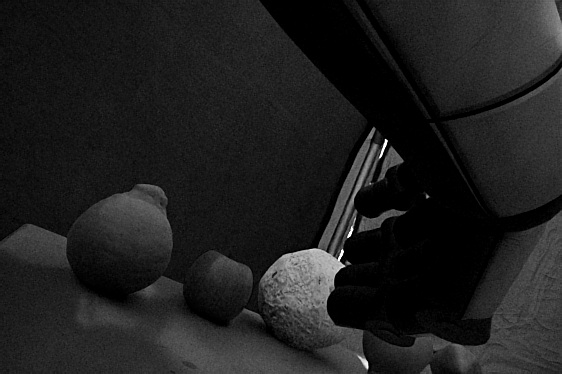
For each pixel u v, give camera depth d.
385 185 0.200
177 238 1.082
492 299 0.085
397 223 0.180
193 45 1.102
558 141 0.051
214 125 1.132
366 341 0.354
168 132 1.050
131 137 1.008
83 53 0.948
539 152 0.051
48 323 0.149
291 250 1.304
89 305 0.194
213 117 1.127
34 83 0.881
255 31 1.185
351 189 1.493
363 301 0.132
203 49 1.116
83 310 0.183
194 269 0.308
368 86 0.051
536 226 0.068
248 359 0.237
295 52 1.291
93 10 0.952
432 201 0.164
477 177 0.055
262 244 1.224
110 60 0.985
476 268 0.076
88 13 0.946
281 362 0.271
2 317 0.137
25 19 0.880
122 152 0.991
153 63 1.034
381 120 0.057
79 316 0.172
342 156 1.413
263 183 1.233
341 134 1.388
